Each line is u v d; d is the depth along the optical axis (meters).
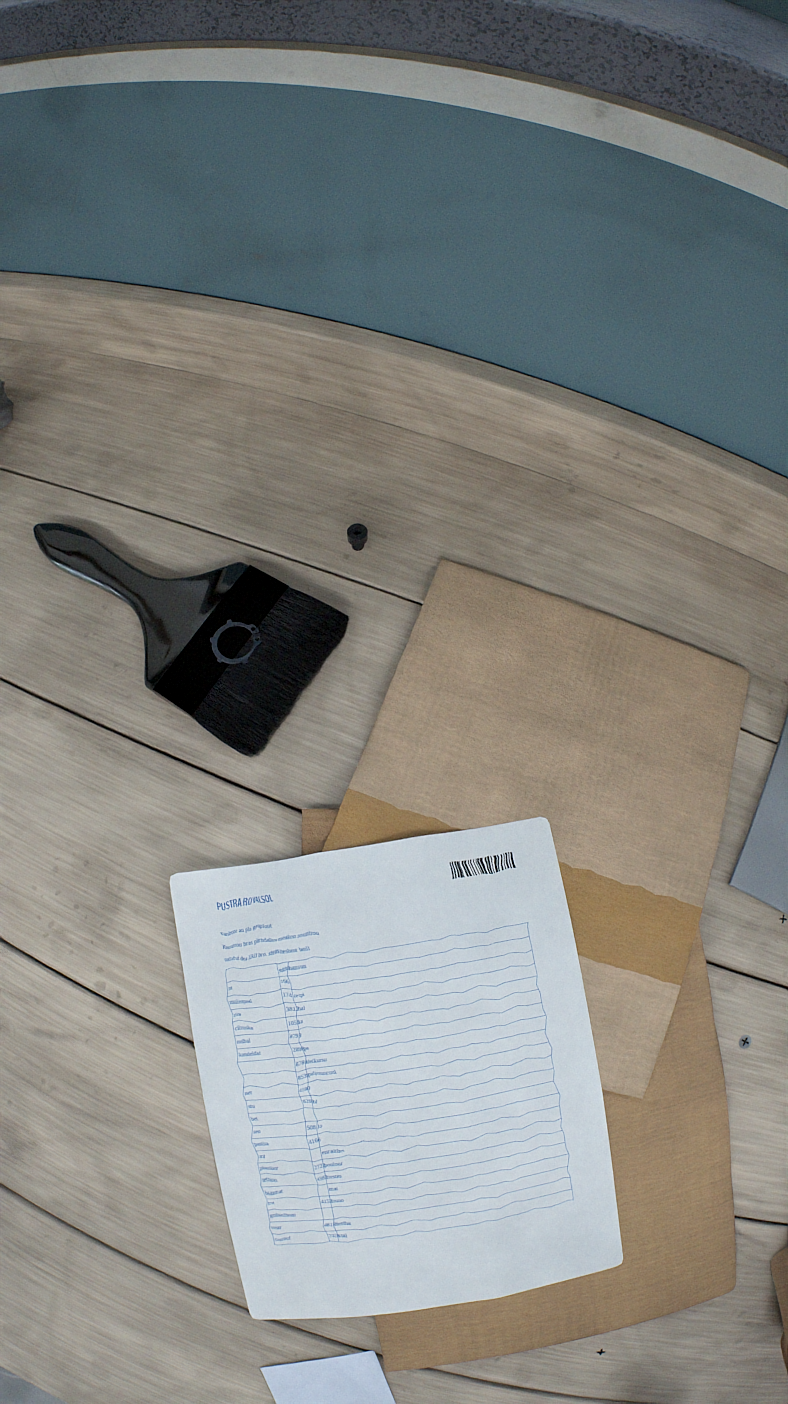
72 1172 0.362
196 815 0.438
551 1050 0.380
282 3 0.234
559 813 0.430
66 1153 0.366
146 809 0.439
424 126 0.313
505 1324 0.325
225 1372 0.317
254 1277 0.341
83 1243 0.346
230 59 0.296
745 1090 0.378
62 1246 0.344
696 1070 0.375
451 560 0.496
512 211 0.349
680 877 0.414
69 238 0.470
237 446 0.529
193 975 0.404
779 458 0.430
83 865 0.427
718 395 0.409
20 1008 0.396
